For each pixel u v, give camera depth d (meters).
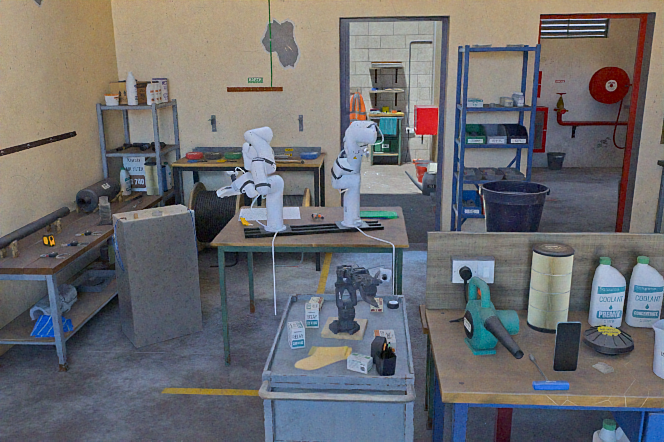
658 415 1.727
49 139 4.345
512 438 2.930
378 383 1.829
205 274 5.193
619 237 2.159
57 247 3.761
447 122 5.449
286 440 1.935
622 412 1.892
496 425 2.586
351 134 3.362
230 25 5.348
